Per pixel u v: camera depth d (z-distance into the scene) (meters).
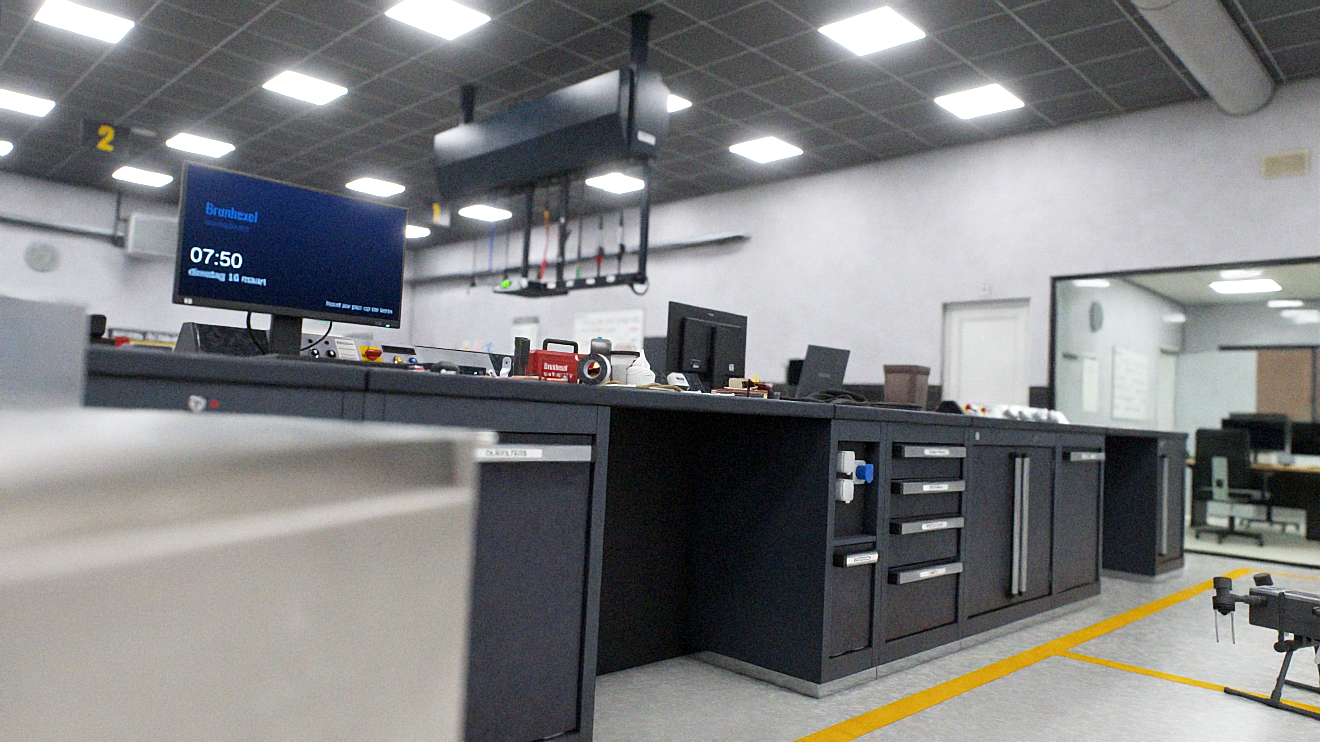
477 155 7.390
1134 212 7.743
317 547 0.641
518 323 14.171
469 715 1.964
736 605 3.207
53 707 0.444
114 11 6.821
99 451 0.484
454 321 15.575
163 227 13.067
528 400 2.063
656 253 12.030
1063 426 4.454
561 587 2.153
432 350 2.663
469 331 15.205
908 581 3.290
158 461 0.523
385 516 0.725
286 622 0.617
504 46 7.105
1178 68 6.865
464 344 15.280
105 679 0.473
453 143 7.679
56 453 0.459
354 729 0.693
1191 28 5.778
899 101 7.863
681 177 10.739
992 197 8.681
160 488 0.525
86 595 0.460
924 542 3.463
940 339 8.967
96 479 0.483
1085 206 8.044
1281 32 6.181
